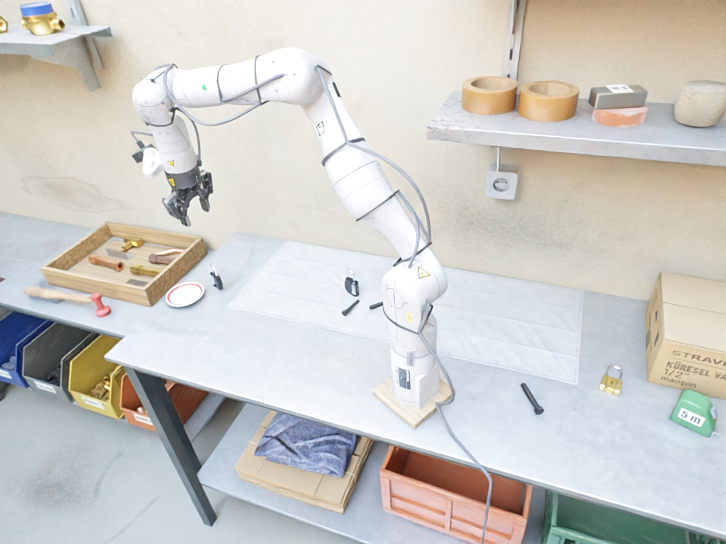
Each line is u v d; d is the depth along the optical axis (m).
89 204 1.875
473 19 1.058
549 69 1.063
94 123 1.623
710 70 0.965
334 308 1.329
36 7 1.258
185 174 1.105
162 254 1.735
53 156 1.788
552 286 1.354
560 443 0.973
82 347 2.010
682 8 0.925
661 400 1.040
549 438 0.983
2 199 2.056
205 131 1.482
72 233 1.921
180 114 1.478
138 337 1.282
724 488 0.884
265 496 1.585
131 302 1.555
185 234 1.734
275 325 1.290
